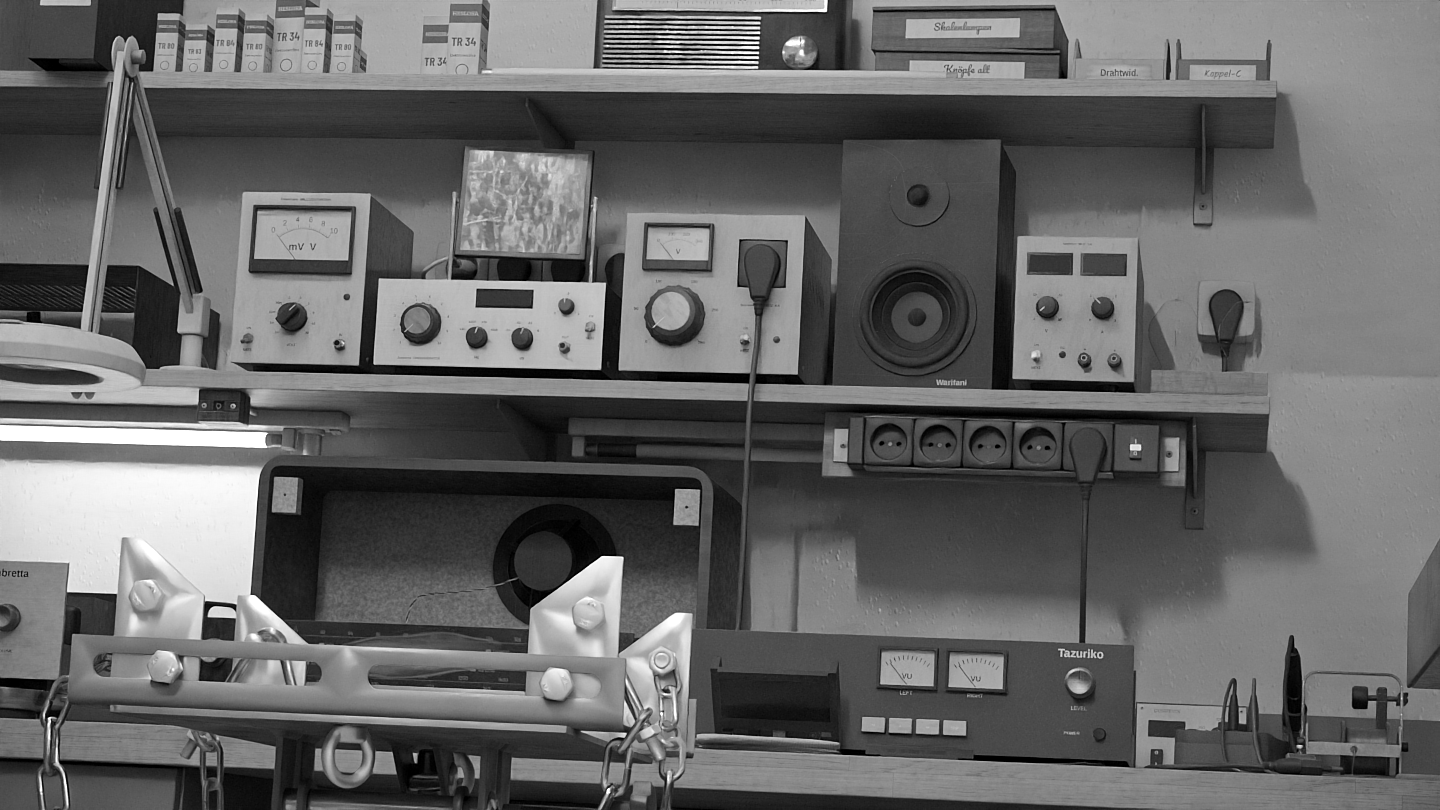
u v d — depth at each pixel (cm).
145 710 166.4
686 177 381.2
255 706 167.1
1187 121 358.2
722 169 380.6
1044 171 374.2
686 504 347.3
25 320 391.9
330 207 357.0
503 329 351.1
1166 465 341.6
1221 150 371.2
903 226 355.2
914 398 341.9
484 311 351.8
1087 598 365.4
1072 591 365.8
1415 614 118.7
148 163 344.5
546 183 363.3
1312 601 361.2
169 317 368.2
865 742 301.8
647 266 348.9
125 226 391.8
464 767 196.1
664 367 347.4
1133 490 366.5
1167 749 340.5
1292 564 362.2
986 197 353.7
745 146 380.6
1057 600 365.9
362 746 169.0
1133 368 338.8
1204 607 363.1
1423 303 364.6
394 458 352.8
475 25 369.6
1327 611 360.8
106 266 331.4
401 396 354.2
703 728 304.5
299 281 356.9
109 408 372.5
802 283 346.7
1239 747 301.3
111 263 391.3
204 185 391.0
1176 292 369.4
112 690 167.9
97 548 385.7
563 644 166.0
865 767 291.6
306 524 369.6
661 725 195.4
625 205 381.9
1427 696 357.5
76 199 393.4
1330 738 356.7
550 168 363.9
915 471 345.0
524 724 164.1
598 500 370.7
